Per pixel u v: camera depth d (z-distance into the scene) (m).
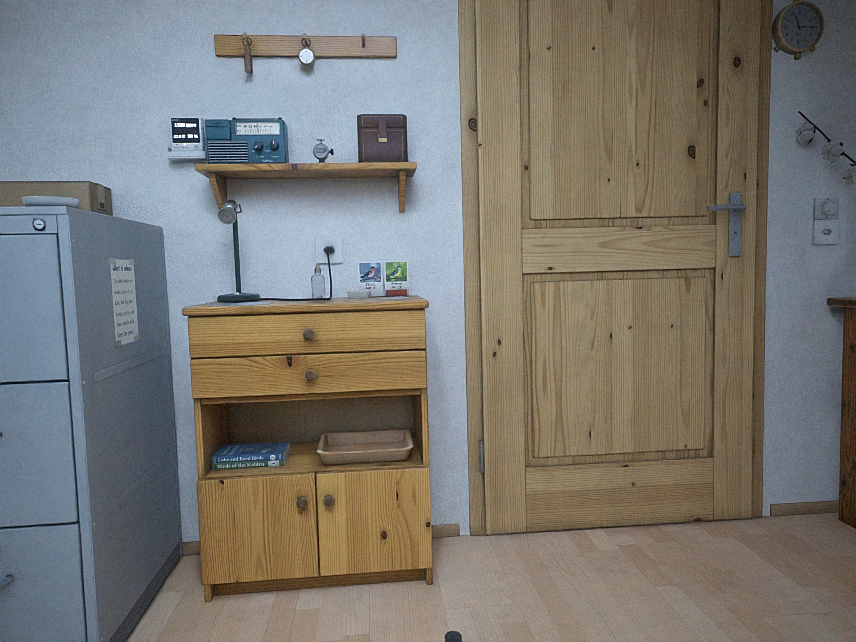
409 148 1.960
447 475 2.057
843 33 2.064
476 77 1.938
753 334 2.088
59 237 1.299
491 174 1.961
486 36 1.925
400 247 1.982
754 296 2.094
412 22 1.930
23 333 1.306
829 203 2.077
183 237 1.916
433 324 2.012
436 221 1.986
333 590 1.743
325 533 1.695
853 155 2.102
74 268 1.315
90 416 1.369
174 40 1.869
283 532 1.684
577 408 2.053
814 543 1.961
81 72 1.852
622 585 1.730
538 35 1.943
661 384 2.074
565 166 1.985
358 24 1.915
